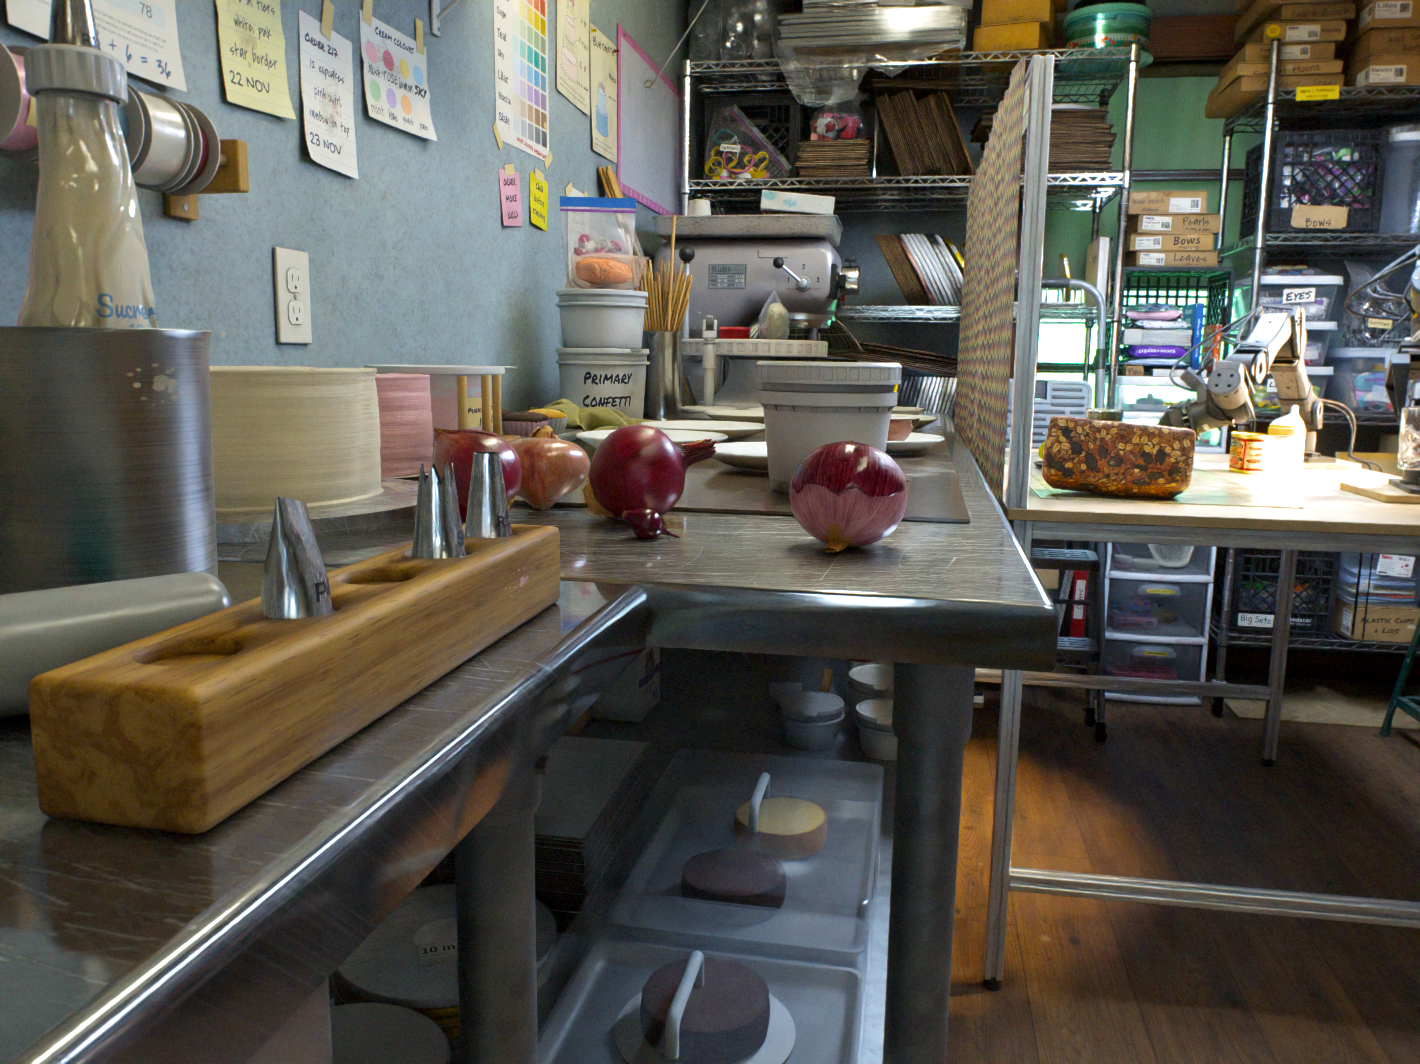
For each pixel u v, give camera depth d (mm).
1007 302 1616
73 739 273
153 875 251
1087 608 3573
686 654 2699
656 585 596
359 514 743
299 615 342
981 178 2317
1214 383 1976
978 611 564
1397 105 3071
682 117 3313
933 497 955
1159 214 3166
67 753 274
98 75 471
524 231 2055
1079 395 2997
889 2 3025
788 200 2793
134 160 906
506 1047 543
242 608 351
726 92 3517
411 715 367
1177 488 1718
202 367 507
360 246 1460
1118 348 3044
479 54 1813
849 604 577
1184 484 1712
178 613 376
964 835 2359
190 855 262
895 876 664
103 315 476
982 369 1965
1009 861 1731
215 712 273
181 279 1109
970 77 3245
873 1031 1185
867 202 3645
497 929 531
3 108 779
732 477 1092
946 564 658
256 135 1221
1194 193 3138
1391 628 3084
